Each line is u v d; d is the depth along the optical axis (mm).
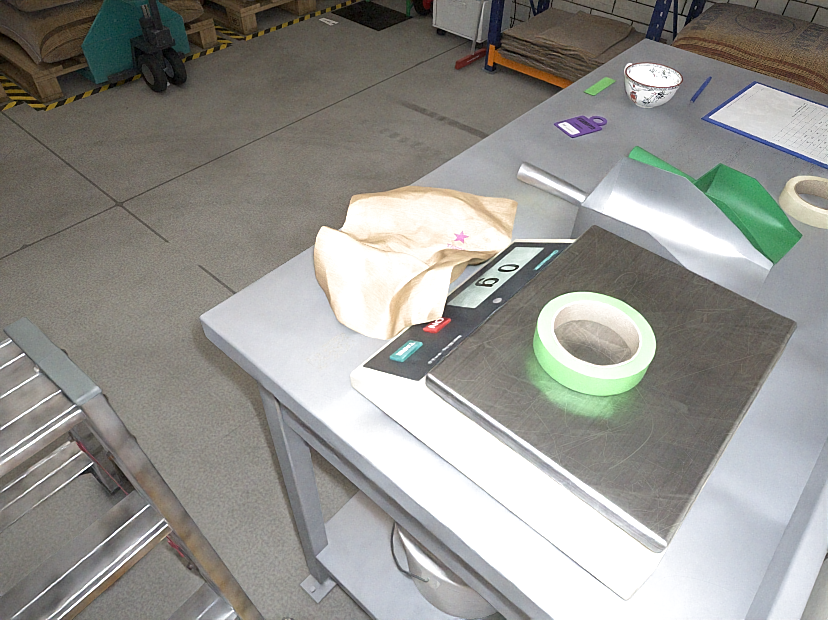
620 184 847
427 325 642
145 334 1854
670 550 534
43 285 1994
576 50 2829
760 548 537
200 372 1756
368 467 599
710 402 508
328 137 2701
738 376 528
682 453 472
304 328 709
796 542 489
